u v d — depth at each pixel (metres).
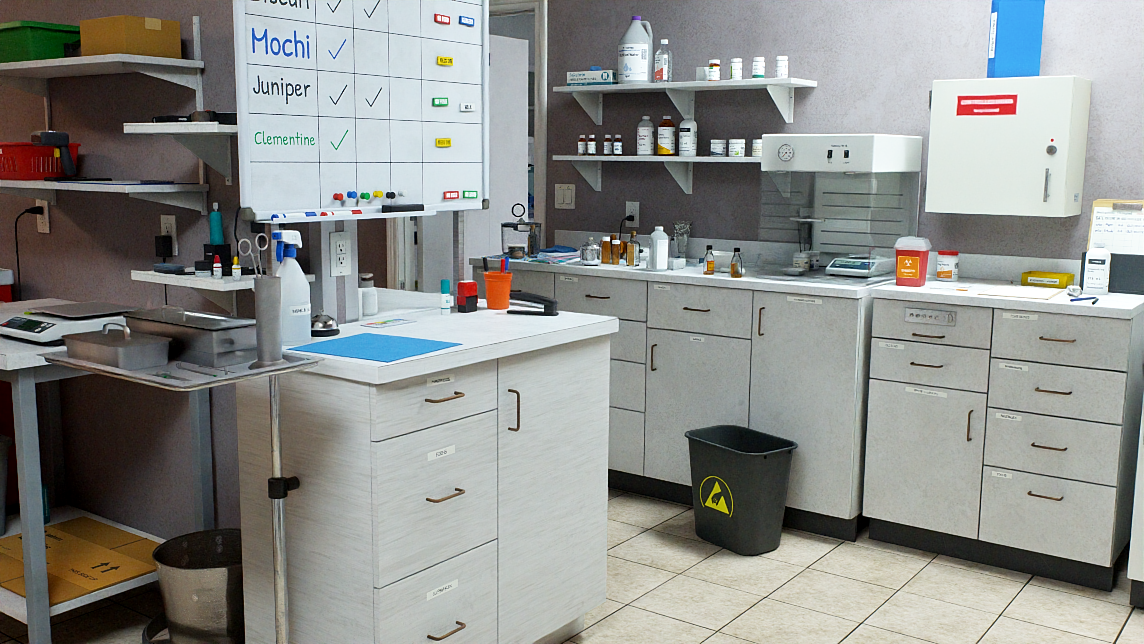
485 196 3.152
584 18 4.952
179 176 3.081
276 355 2.132
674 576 3.555
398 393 2.337
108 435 3.461
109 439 3.460
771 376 3.922
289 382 2.444
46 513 3.409
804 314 3.818
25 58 3.054
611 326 2.945
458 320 2.892
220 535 2.969
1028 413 3.478
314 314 2.804
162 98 3.086
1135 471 3.614
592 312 4.361
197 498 3.089
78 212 3.414
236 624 2.755
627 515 4.152
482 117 3.120
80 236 3.423
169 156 3.098
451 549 2.527
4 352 2.591
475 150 3.111
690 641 3.076
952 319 3.574
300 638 2.527
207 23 2.927
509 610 2.730
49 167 3.379
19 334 2.707
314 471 2.428
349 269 2.837
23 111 3.538
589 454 2.954
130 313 2.304
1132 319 3.286
